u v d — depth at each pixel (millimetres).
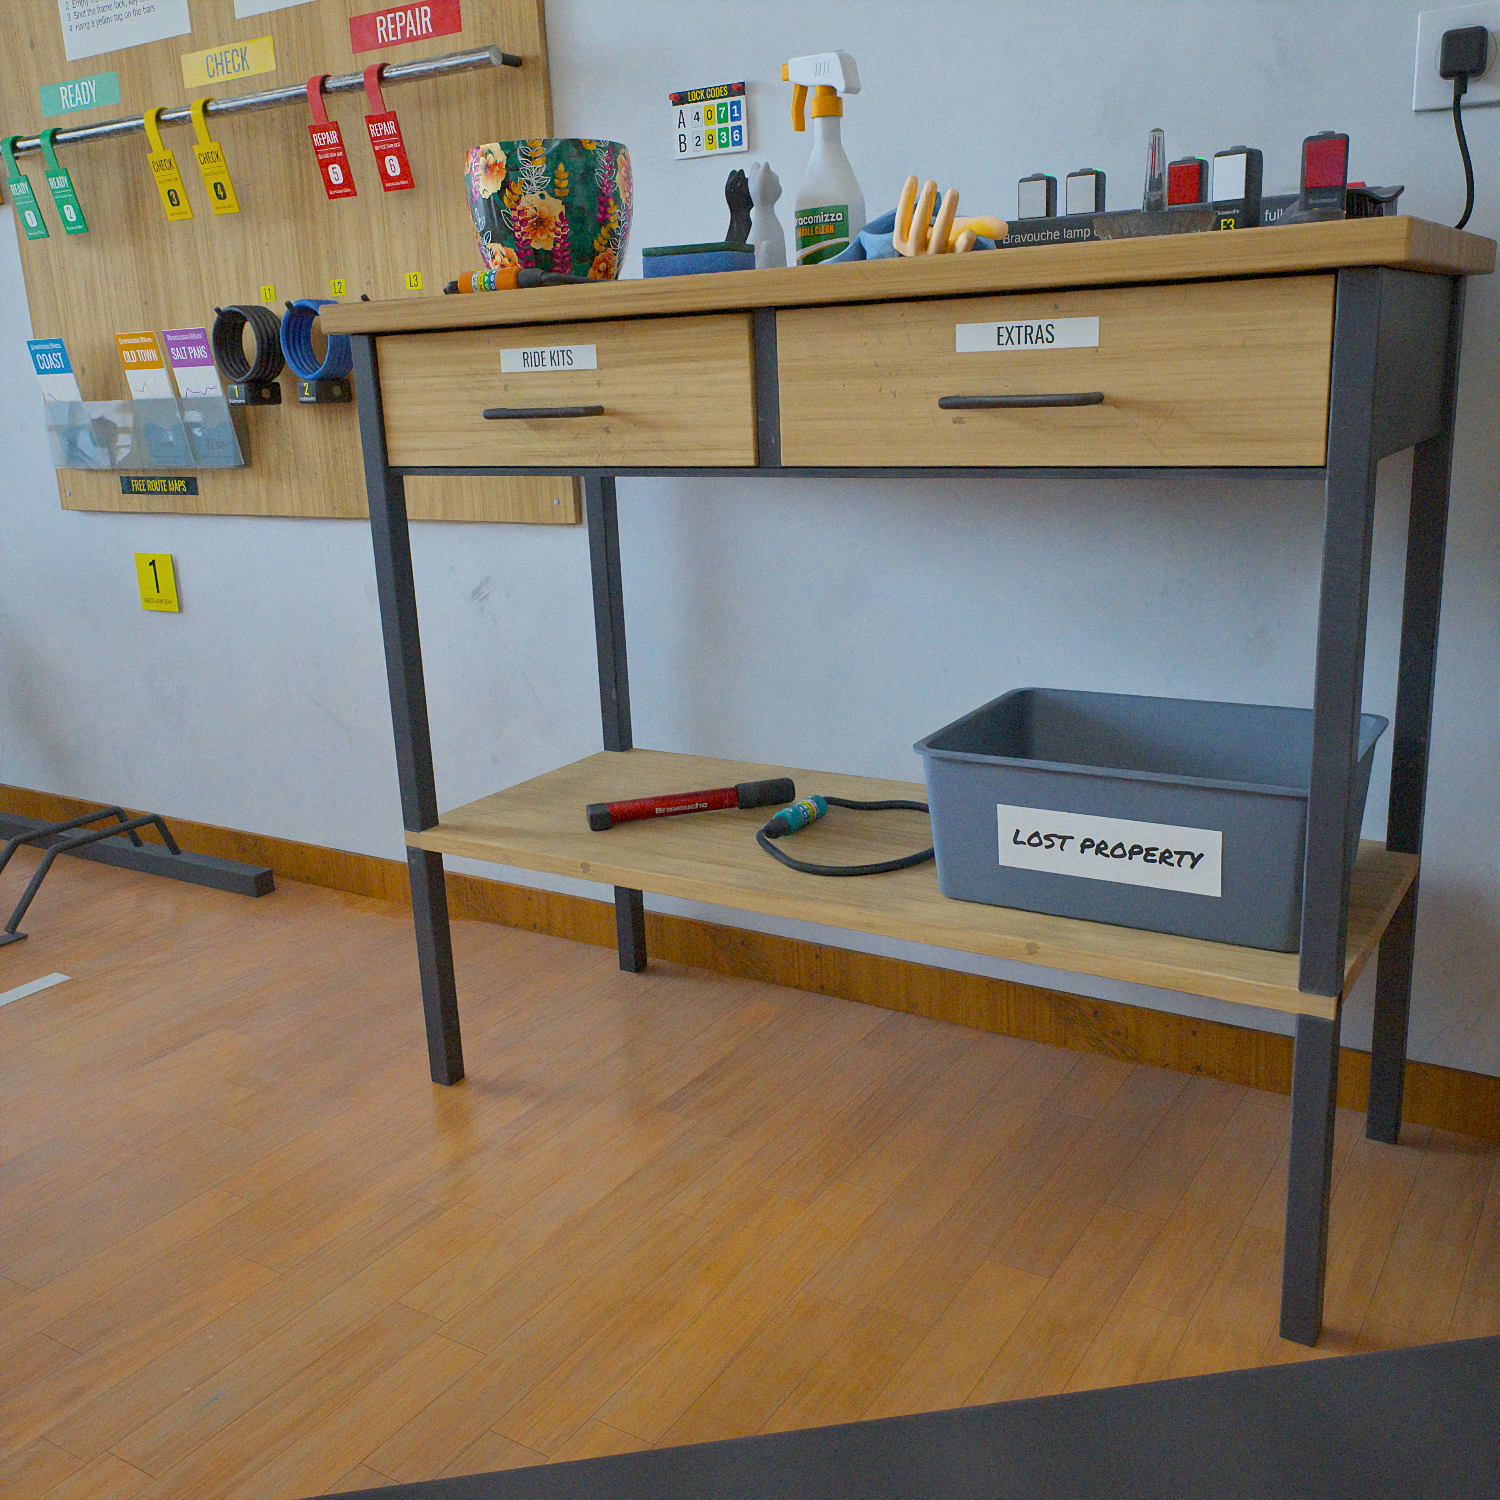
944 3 1583
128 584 2591
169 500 2451
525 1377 1258
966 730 1458
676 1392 1231
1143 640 1635
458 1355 1290
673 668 1994
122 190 2328
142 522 2528
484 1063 1829
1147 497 1594
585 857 1574
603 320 1495
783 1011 1936
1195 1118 1625
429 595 2205
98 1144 1678
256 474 2321
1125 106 1510
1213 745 1489
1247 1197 1472
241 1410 1235
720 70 1743
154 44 2212
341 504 2236
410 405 1548
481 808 1767
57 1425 1228
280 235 2168
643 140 1821
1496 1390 95
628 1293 1365
